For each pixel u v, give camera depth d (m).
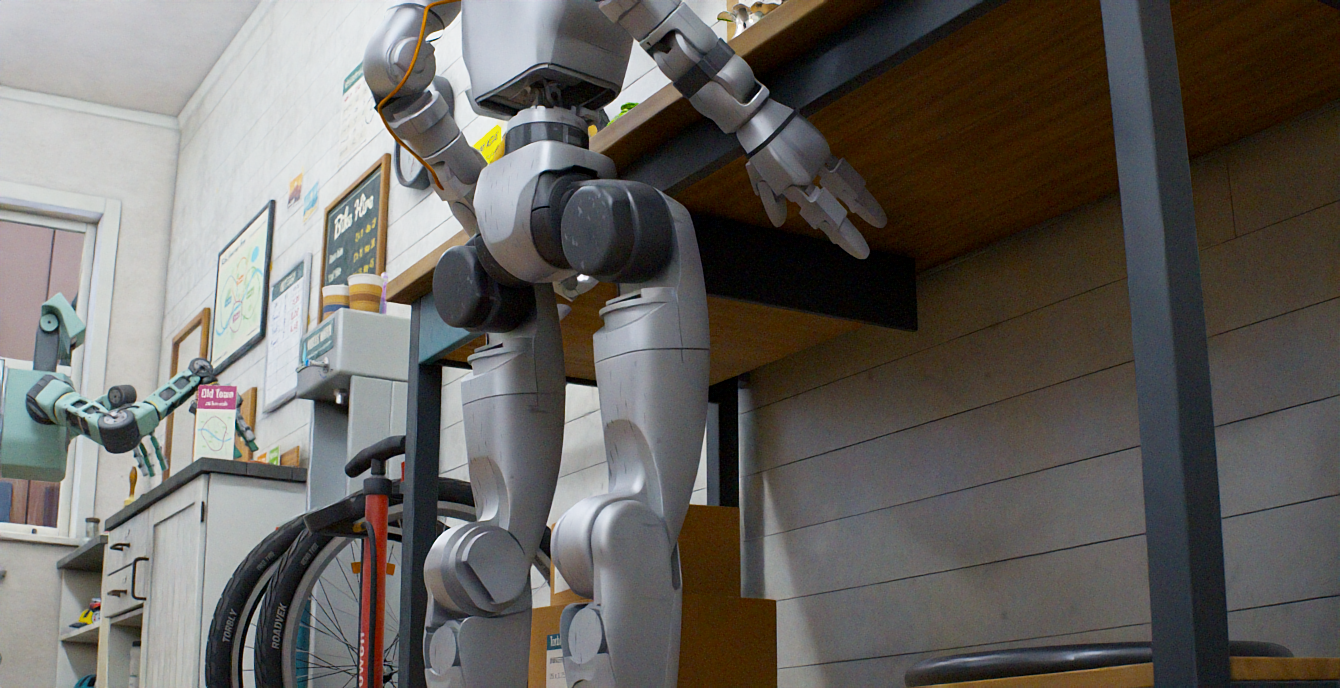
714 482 2.611
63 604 6.166
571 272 1.636
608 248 1.509
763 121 1.540
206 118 6.523
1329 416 1.662
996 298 2.170
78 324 4.469
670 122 1.780
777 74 1.641
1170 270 1.132
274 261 5.284
